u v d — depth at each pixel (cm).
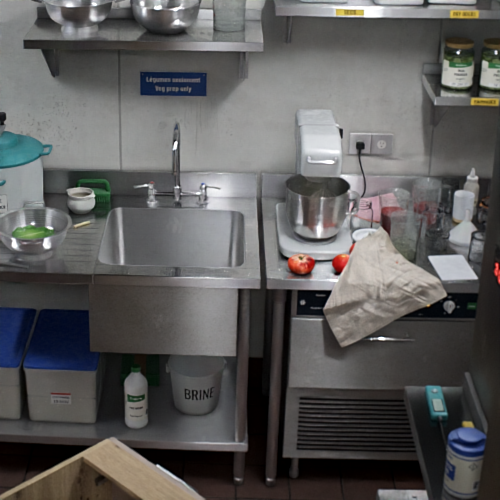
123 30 397.1
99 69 422.5
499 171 226.7
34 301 459.3
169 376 438.2
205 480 406.5
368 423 391.2
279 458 418.1
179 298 374.2
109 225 419.1
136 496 276.2
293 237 388.5
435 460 224.0
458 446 209.3
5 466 415.7
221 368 408.8
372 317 369.4
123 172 433.5
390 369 380.7
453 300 369.6
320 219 375.4
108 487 301.8
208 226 424.4
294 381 385.6
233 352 379.5
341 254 371.3
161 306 375.8
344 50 411.6
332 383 384.6
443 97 385.2
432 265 375.1
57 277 375.0
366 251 370.6
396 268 368.9
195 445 397.1
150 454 422.1
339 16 378.8
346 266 366.6
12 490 277.9
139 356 442.6
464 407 241.6
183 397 410.3
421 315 372.5
